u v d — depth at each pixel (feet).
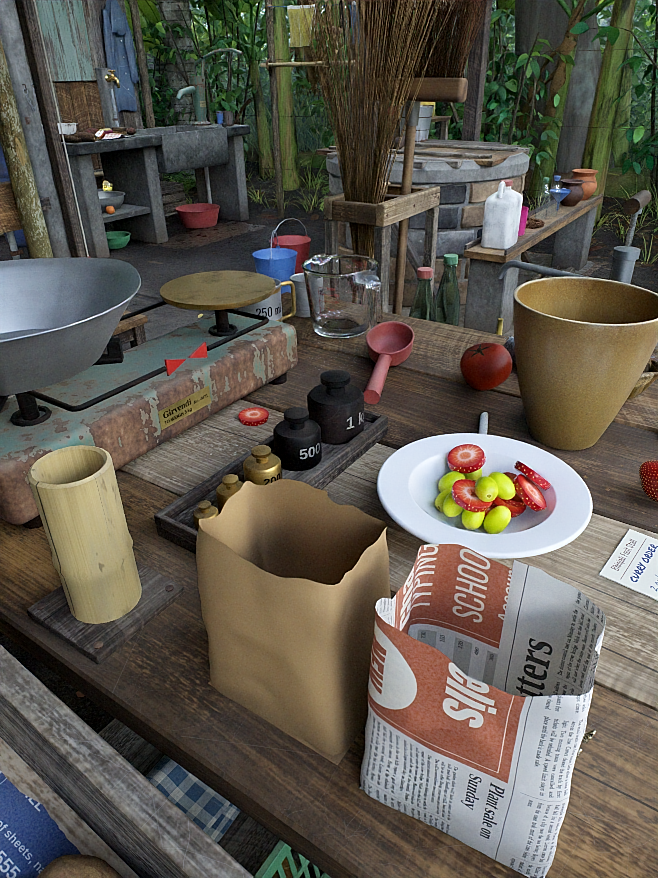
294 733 1.282
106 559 1.441
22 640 1.566
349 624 1.132
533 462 1.924
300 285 3.352
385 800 1.151
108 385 2.162
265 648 1.164
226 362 2.358
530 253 14.974
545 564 1.717
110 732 3.318
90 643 1.464
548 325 1.931
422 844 1.099
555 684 1.131
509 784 0.947
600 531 1.835
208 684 1.394
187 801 2.973
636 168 15.865
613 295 2.220
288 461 2.037
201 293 2.421
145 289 12.937
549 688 1.144
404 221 4.830
